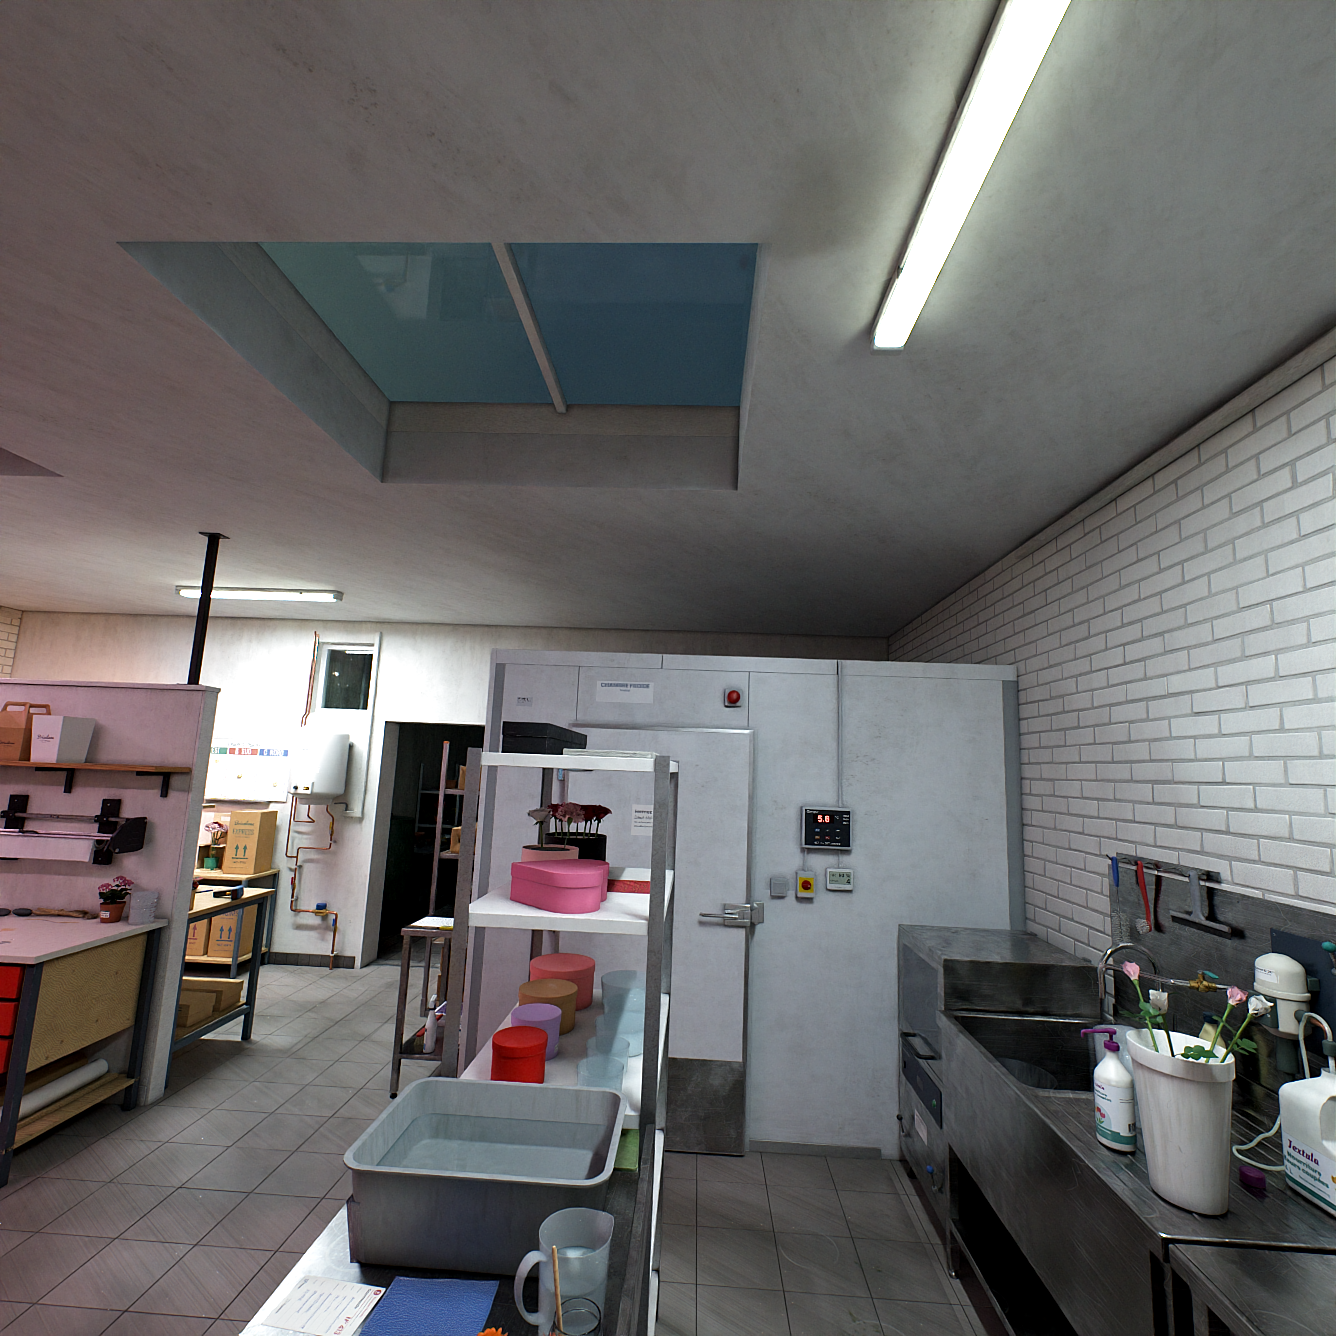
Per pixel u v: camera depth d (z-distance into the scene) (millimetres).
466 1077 1666
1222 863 2082
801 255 1599
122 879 3415
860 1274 2426
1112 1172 1547
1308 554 1821
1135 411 2203
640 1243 1122
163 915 3504
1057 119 1247
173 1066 3799
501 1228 1159
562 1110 1473
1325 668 1759
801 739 3462
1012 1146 1961
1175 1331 1318
